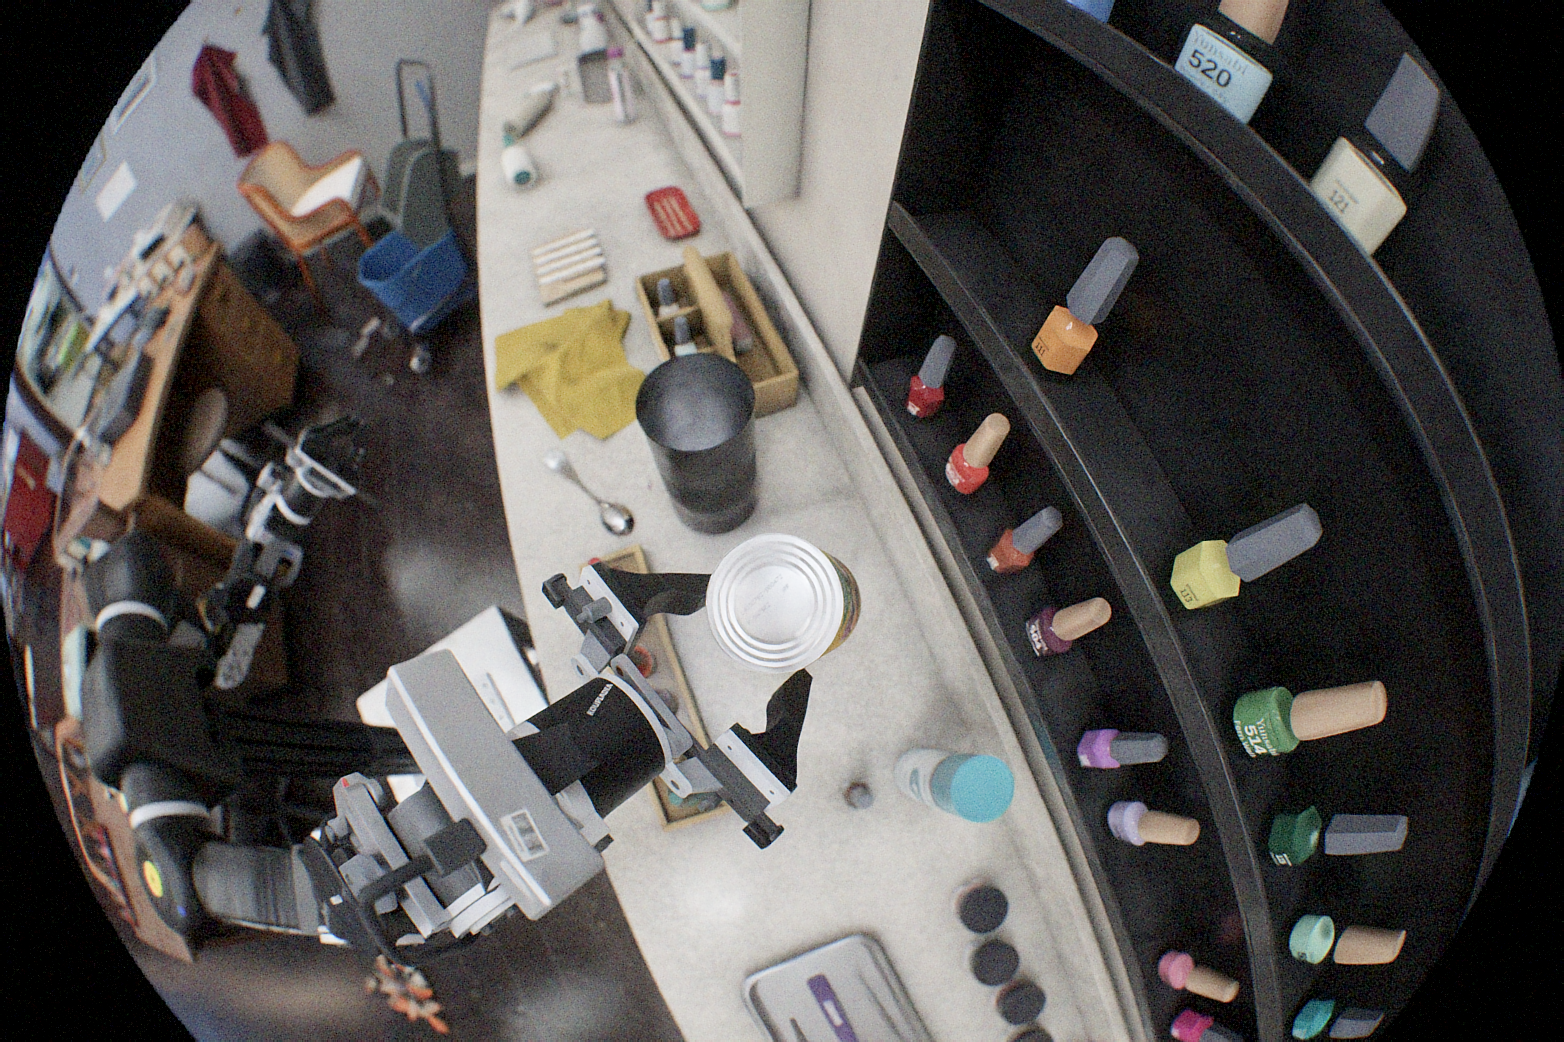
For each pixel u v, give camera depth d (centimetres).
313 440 45.1
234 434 158.2
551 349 68.7
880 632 57.9
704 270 58.7
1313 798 15.7
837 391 58.6
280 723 43.6
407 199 130.9
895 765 52.6
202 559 111.9
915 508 55.9
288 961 91.1
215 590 43.9
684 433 57.5
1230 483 18.8
